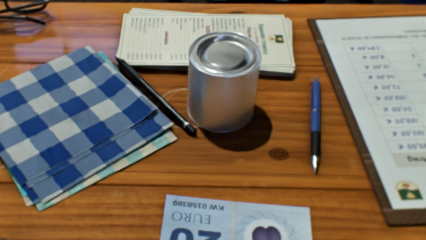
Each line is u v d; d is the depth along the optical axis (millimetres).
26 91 612
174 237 481
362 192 515
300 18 722
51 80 626
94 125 573
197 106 563
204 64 531
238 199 511
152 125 574
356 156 547
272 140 565
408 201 502
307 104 603
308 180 526
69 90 613
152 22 700
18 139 560
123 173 536
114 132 565
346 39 681
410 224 486
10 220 498
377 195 509
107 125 572
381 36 684
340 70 638
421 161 536
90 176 531
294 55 666
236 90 532
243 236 482
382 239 478
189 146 560
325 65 647
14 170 530
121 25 717
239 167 539
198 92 548
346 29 696
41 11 744
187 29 688
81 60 648
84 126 572
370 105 594
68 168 534
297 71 644
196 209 503
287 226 488
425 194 507
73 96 606
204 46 561
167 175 533
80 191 521
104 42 691
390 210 496
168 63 639
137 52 655
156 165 543
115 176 534
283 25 690
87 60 646
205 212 500
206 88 536
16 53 677
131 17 709
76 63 645
